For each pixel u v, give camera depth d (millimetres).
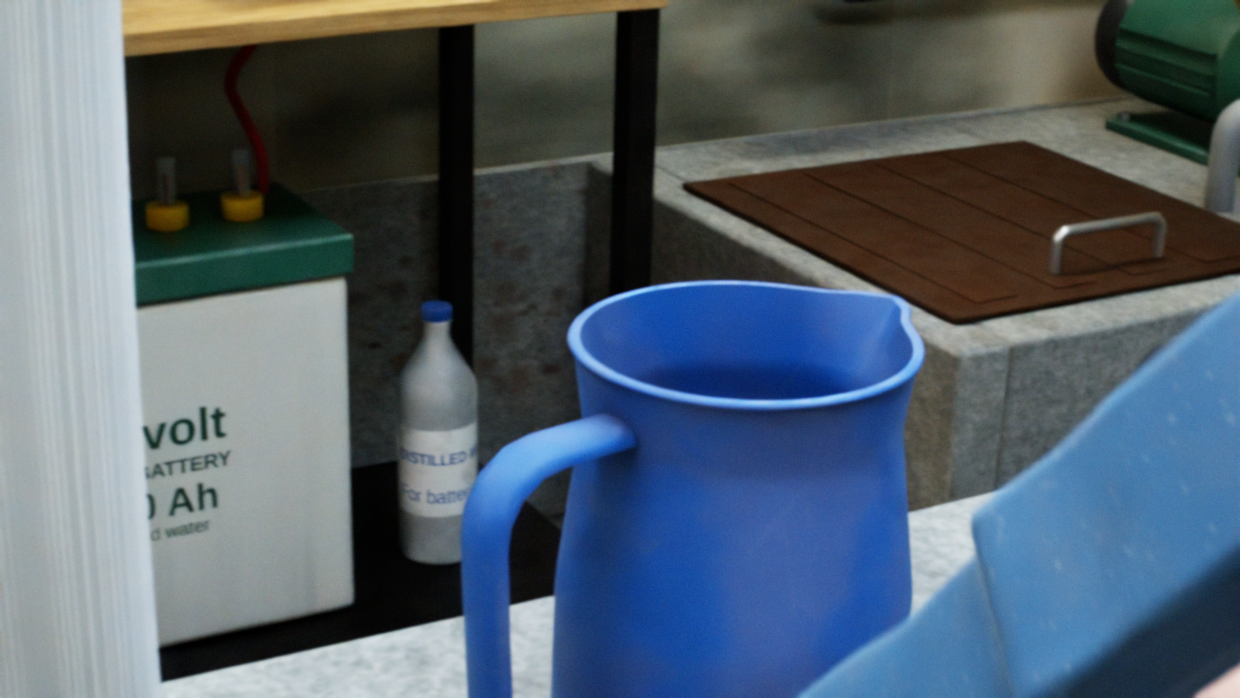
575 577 478
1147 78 2543
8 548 389
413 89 2272
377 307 2330
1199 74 2453
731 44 2460
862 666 173
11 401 380
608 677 472
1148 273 2039
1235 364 139
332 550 2012
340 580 2028
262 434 1933
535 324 2442
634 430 453
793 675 460
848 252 2071
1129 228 2176
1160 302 1981
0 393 378
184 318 1856
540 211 2396
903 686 168
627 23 1874
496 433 2464
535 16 1811
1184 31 2479
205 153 2174
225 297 1871
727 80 2473
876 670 172
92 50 374
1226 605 140
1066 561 150
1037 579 152
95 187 382
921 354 469
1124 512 146
